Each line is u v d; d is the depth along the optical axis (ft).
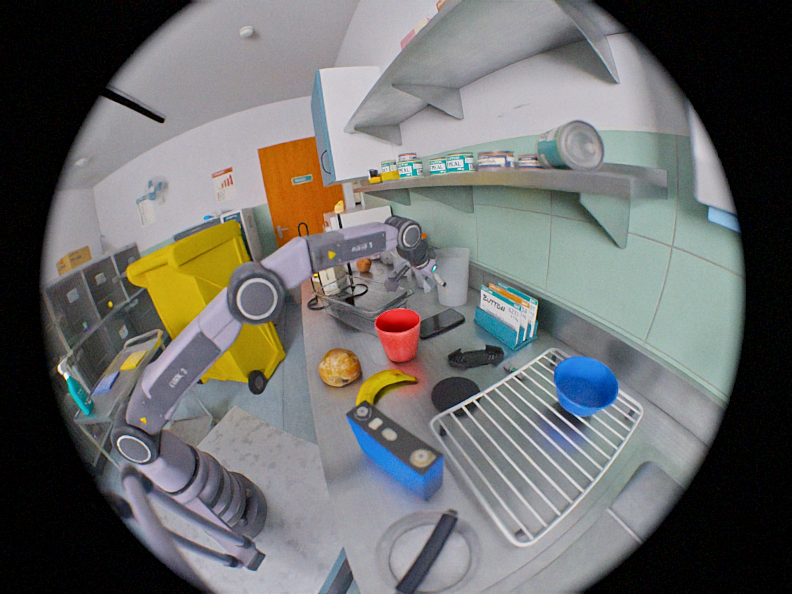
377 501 0.912
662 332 0.873
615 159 0.921
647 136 0.644
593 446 0.866
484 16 0.677
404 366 1.824
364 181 6.137
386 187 2.367
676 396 0.700
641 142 0.701
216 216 7.062
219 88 4.522
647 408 0.875
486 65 1.324
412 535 0.722
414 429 1.299
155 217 6.903
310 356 2.085
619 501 0.716
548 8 0.456
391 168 3.427
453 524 0.585
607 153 0.956
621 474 0.636
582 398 1.074
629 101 0.631
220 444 1.804
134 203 6.169
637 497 0.595
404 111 2.668
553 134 0.800
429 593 0.425
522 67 1.176
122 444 0.543
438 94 1.882
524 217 1.866
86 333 3.358
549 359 1.446
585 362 1.190
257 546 0.936
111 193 5.326
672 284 0.775
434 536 0.550
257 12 2.099
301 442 1.893
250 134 7.459
